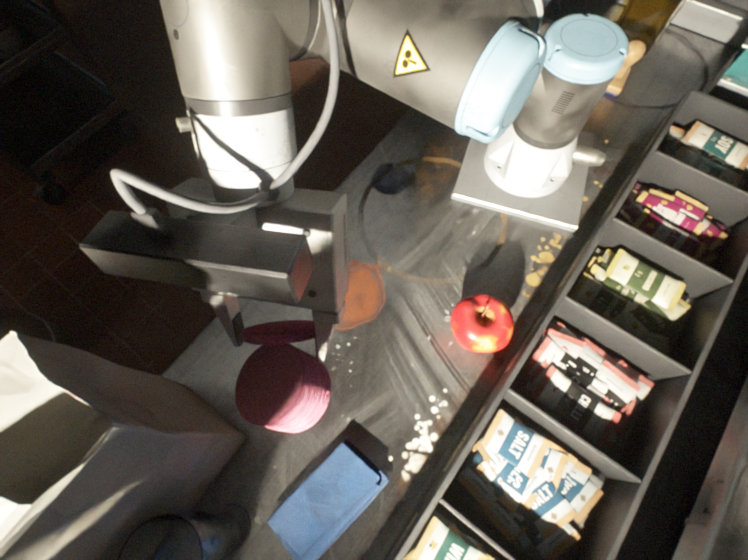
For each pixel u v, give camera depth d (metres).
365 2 0.228
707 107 0.594
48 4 1.322
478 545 0.419
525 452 0.435
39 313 1.547
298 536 0.429
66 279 1.601
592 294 0.509
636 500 0.387
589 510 0.422
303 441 0.486
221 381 0.519
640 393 0.466
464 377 0.508
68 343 1.484
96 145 1.874
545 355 0.481
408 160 0.646
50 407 0.346
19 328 1.283
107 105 1.697
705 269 0.483
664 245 0.495
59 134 1.643
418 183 0.629
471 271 0.566
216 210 0.205
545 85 0.455
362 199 0.621
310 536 0.428
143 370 1.444
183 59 0.206
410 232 0.595
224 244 0.208
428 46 0.217
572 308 0.481
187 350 0.538
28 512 0.142
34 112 1.699
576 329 0.512
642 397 0.465
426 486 0.462
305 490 0.446
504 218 0.596
